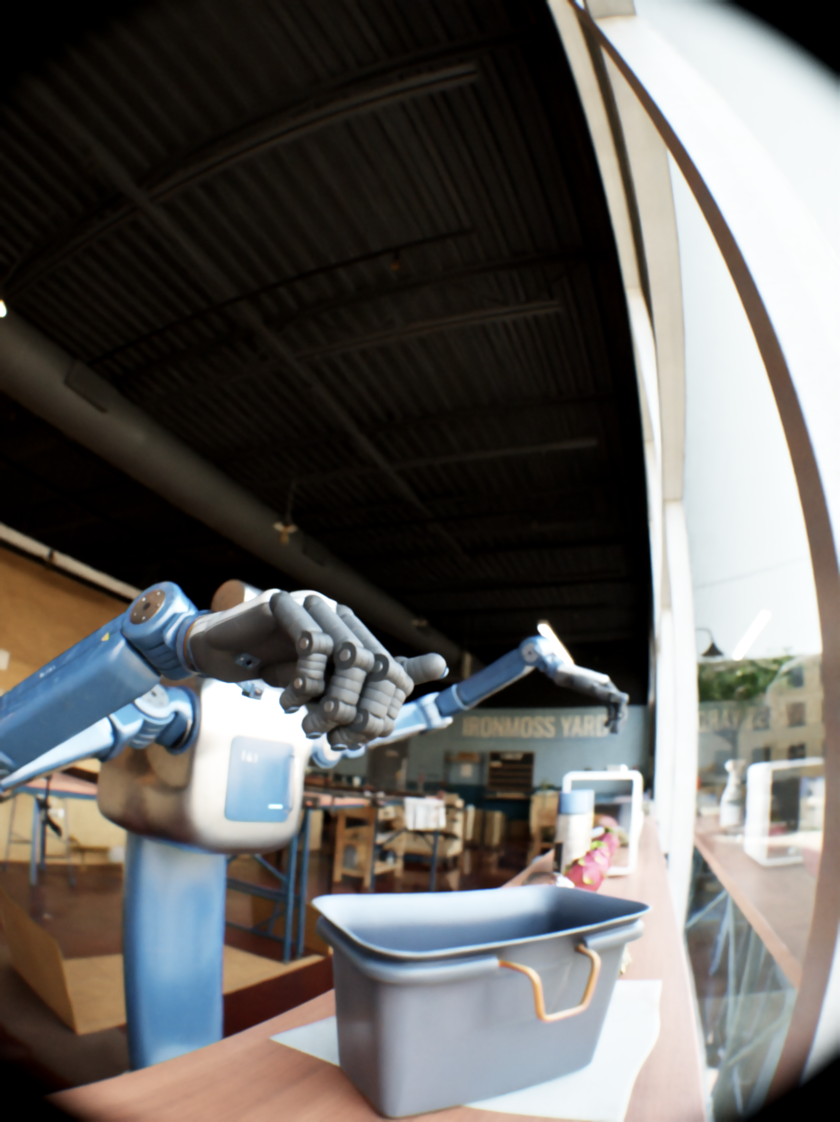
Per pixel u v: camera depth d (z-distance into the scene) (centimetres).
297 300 370.3
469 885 571.6
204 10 155.4
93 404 336.1
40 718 53.0
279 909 336.0
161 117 216.5
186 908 114.5
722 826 893.1
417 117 226.8
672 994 40.6
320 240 316.1
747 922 332.9
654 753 416.3
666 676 304.6
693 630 179.5
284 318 382.0
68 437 458.3
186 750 106.8
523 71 193.4
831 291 26.6
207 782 104.7
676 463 173.8
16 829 349.7
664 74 40.6
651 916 72.6
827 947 17.1
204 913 118.2
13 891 271.2
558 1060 27.2
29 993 150.6
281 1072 26.9
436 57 188.8
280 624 43.3
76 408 329.0
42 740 54.5
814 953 18.5
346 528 581.8
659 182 81.2
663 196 84.0
